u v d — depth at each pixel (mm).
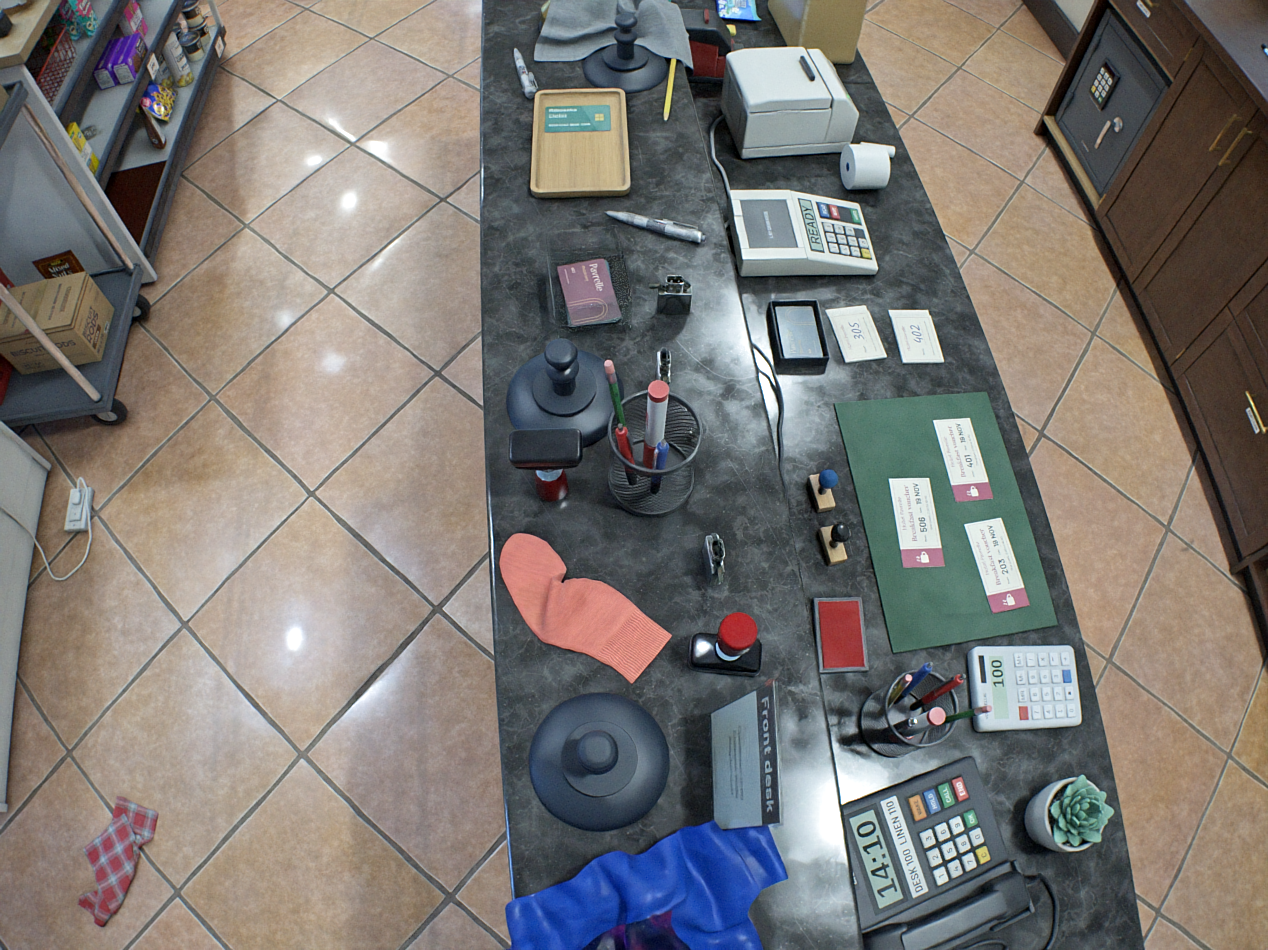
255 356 2114
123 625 1771
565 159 973
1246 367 1722
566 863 635
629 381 838
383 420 2027
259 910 1505
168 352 2121
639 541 761
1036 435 2039
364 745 1676
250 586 1827
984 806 815
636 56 1045
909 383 1080
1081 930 767
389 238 2295
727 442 808
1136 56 1968
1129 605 1830
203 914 1490
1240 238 1675
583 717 674
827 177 1251
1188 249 1889
